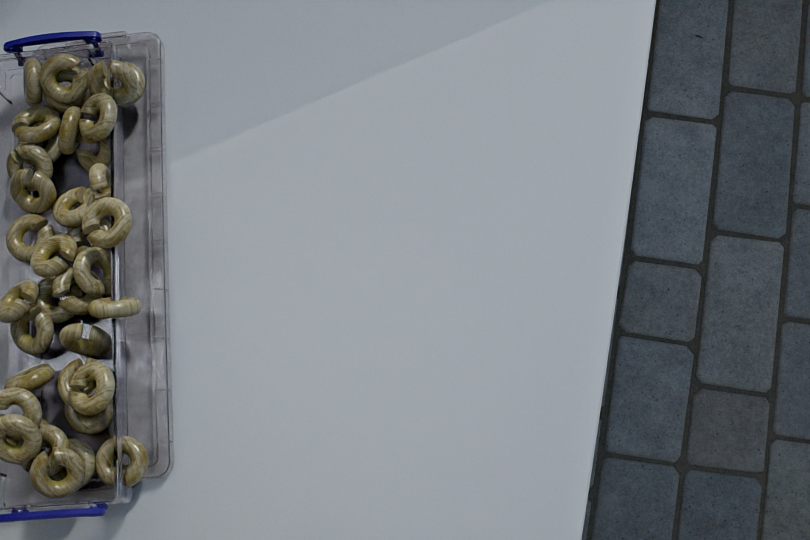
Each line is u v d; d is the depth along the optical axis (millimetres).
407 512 749
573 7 843
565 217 798
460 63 837
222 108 840
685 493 1540
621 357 1598
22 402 731
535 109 822
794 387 1569
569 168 808
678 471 1552
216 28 859
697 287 1619
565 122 818
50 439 740
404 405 769
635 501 1542
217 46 855
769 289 1611
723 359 1587
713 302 1611
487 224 801
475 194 808
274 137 831
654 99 1703
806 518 1518
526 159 812
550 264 789
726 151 1672
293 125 832
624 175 804
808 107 1684
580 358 770
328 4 858
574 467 750
